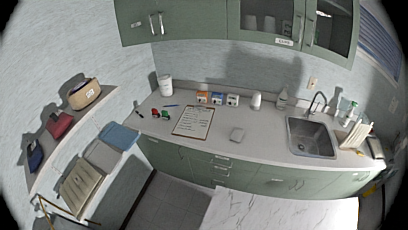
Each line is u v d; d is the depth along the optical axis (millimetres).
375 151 369
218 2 473
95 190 451
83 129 627
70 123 378
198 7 515
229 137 799
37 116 307
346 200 395
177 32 637
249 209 609
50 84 368
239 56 921
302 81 833
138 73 1043
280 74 882
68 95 411
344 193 660
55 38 312
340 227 264
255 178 858
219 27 557
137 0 544
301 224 443
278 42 499
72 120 392
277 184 833
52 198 322
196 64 1088
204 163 930
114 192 894
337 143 617
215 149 741
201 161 925
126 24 672
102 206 738
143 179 1315
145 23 642
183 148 886
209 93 1181
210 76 1119
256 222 539
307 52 461
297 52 721
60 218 288
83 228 423
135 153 1163
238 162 783
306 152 804
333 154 579
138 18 628
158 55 1141
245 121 890
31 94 256
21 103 194
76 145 576
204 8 512
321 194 774
